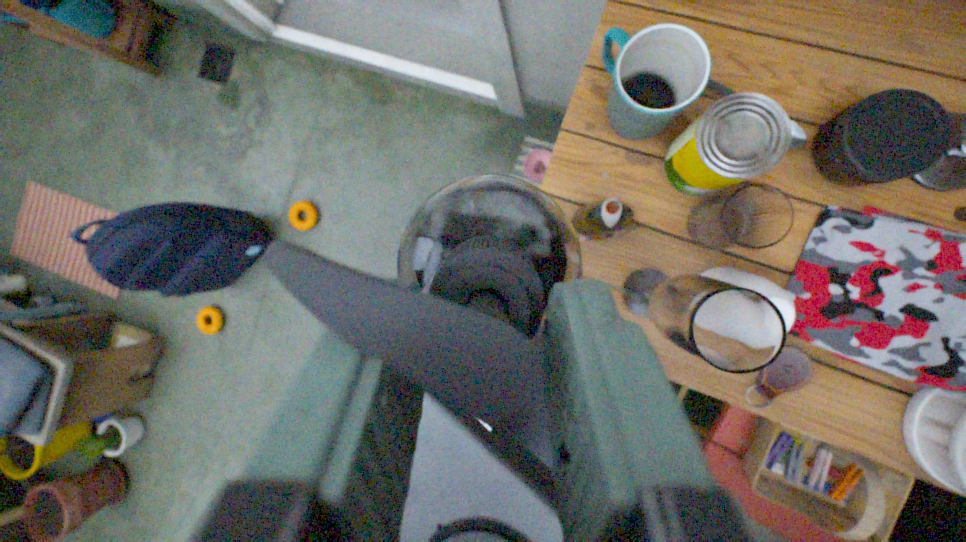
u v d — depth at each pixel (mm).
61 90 1557
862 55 392
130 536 1492
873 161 345
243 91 1392
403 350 58
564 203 448
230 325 1403
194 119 1433
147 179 1475
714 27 417
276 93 1365
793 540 667
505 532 398
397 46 1276
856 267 385
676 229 425
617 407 51
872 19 389
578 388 59
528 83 948
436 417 414
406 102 1270
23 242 1590
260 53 1378
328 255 1326
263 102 1376
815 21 398
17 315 1329
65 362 1134
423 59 1259
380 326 57
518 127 1199
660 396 53
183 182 1443
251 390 1386
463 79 1229
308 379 55
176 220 1043
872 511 517
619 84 343
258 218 1380
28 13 1101
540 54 786
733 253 415
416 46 1264
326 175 1327
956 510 721
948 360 350
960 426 333
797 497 637
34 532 1322
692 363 422
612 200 352
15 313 1323
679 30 336
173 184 1451
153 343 1412
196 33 1431
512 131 1202
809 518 597
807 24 400
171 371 1454
